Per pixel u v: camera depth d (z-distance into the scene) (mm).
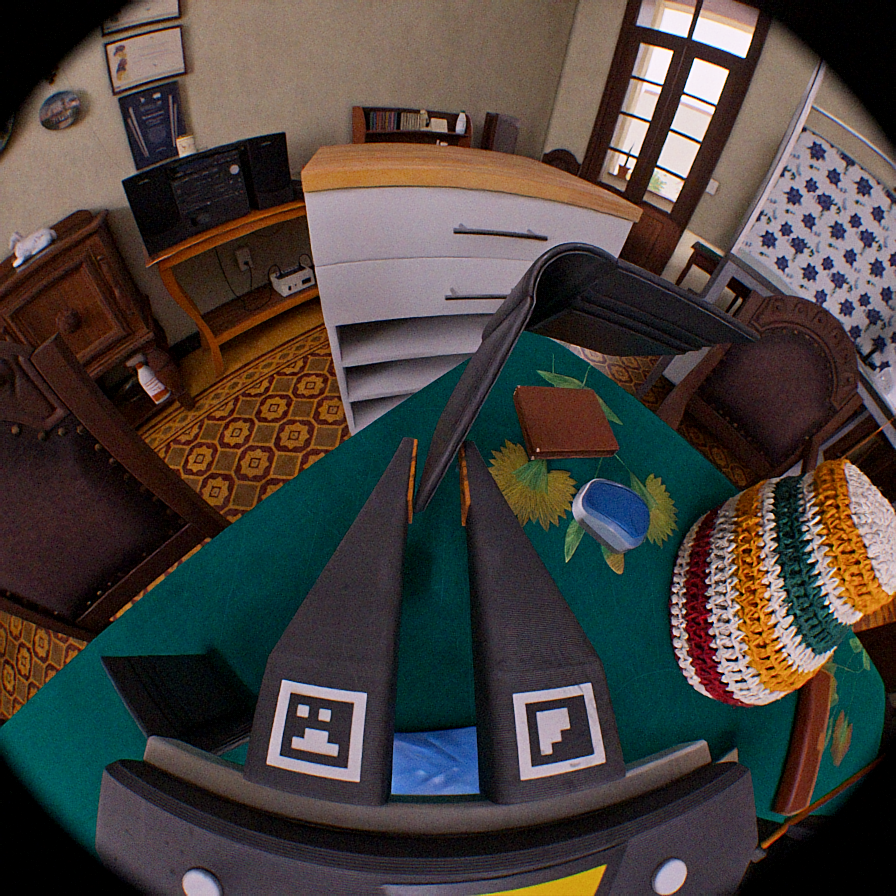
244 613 201
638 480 311
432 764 150
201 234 823
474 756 158
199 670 148
